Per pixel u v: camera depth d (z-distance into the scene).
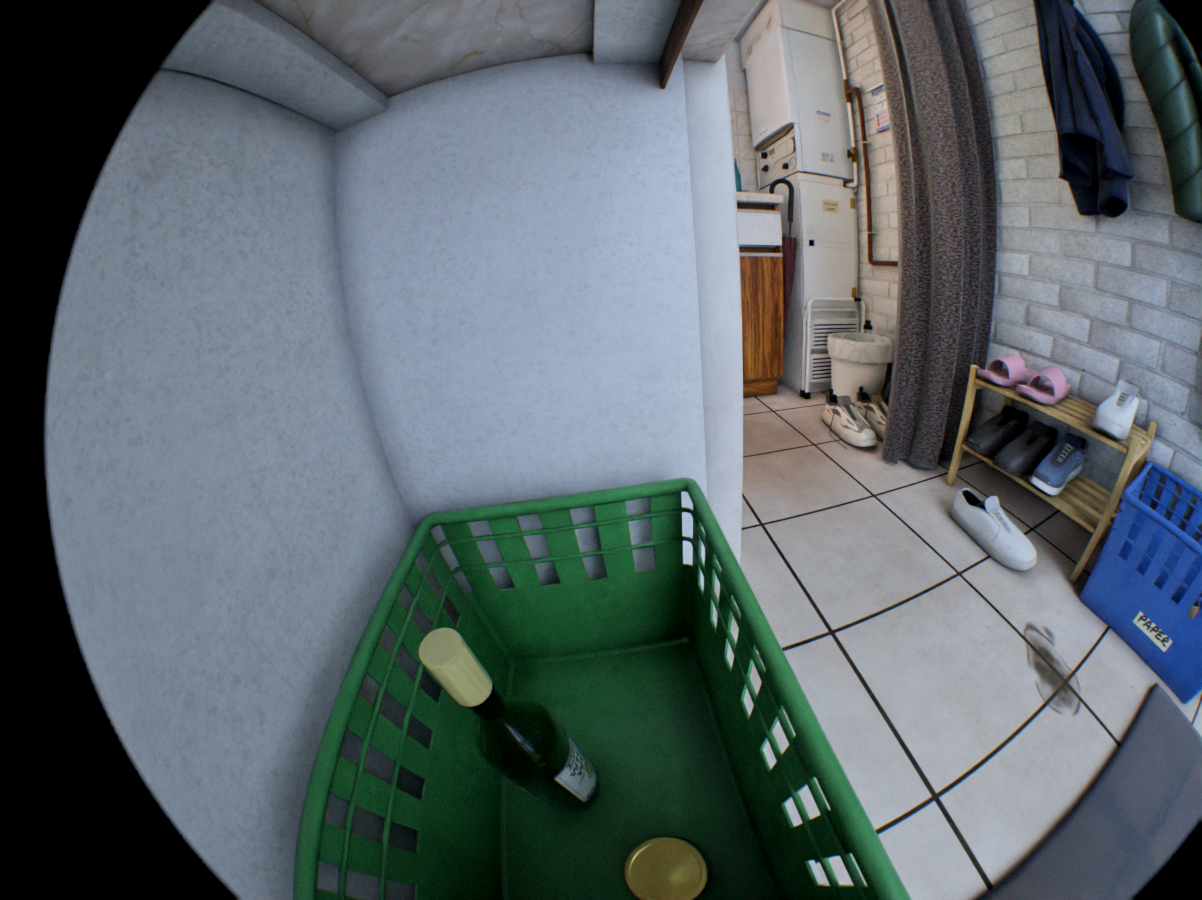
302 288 0.214
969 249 0.766
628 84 0.274
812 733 0.155
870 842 0.091
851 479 1.021
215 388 0.119
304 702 0.140
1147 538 0.303
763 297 1.486
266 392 0.176
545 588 0.428
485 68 0.229
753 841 0.232
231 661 0.088
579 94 0.269
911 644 0.510
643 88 0.279
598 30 0.197
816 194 1.355
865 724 0.400
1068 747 0.225
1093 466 0.611
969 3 0.398
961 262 0.737
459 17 0.139
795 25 0.984
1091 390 0.597
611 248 0.347
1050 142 0.474
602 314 0.372
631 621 0.474
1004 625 0.482
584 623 0.459
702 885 0.142
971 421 1.008
